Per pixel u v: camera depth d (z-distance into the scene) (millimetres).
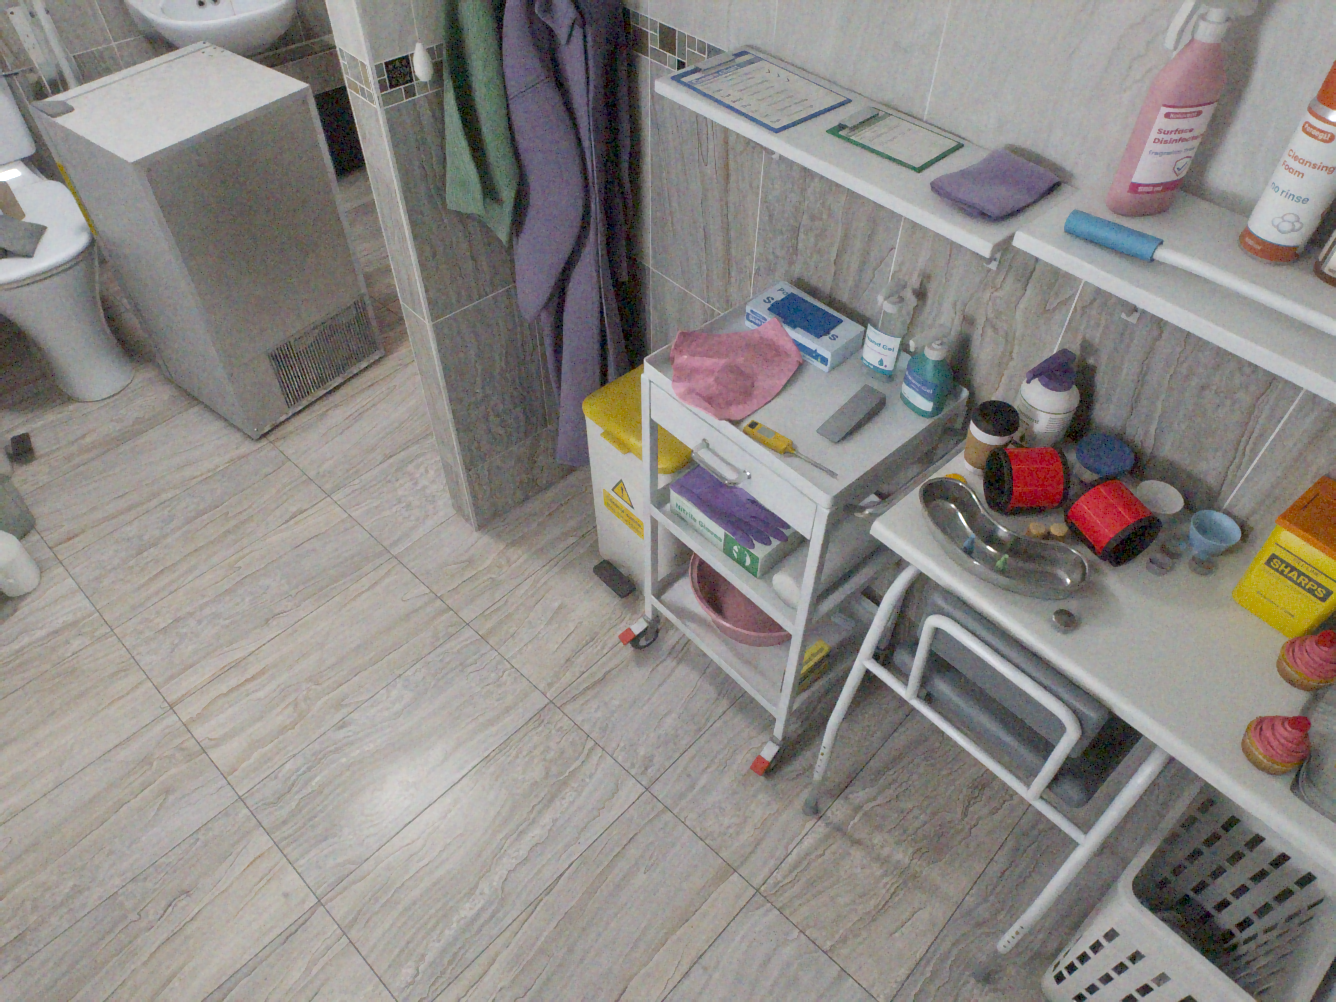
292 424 2665
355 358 2806
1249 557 1259
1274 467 1191
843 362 1584
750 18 1475
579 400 2149
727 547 1725
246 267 2326
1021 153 1240
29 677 2097
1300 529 1081
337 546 2359
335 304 2610
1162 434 1290
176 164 2062
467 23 1527
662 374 1515
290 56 3185
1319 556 1078
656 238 1969
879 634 1429
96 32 2819
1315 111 899
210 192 2157
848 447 1444
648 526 1843
